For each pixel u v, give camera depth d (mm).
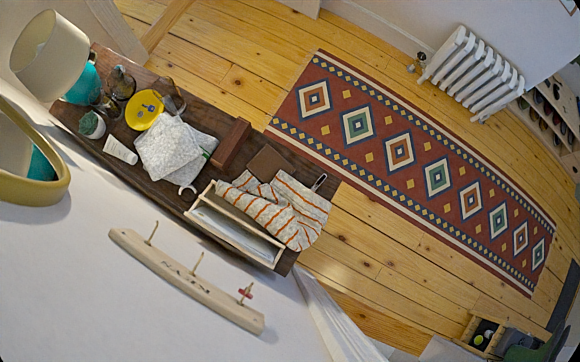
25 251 184
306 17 1966
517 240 1784
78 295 199
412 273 1738
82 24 1166
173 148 880
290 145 1821
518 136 1908
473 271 1748
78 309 181
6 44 723
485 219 1798
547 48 1054
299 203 890
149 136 914
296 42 1931
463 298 1719
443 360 1403
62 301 172
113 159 936
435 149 1853
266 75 1887
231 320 376
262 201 870
